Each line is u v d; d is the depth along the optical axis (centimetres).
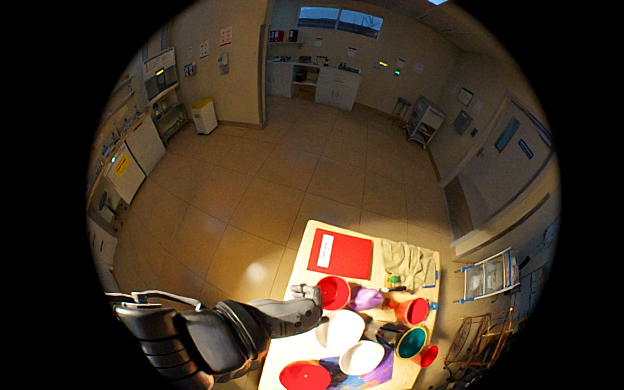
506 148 74.5
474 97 111.7
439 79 183.5
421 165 231.2
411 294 47.3
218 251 109.9
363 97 289.9
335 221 147.2
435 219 172.1
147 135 95.5
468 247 118.8
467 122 136.6
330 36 179.0
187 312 5.7
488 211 105.4
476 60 67.5
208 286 90.7
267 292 102.3
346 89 243.0
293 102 271.5
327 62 211.5
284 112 242.4
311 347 33.2
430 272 51.6
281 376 20.5
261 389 17.3
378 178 189.1
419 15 61.9
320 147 201.0
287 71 227.0
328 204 155.9
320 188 164.7
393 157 222.3
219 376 18.1
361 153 210.0
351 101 262.5
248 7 43.1
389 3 63.1
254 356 6.7
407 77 214.9
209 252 106.9
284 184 159.6
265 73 138.3
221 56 95.5
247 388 38.6
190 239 106.9
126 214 81.0
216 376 16.3
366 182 181.3
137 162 93.7
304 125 225.6
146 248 80.1
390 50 176.2
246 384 42.1
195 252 102.5
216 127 196.6
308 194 158.1
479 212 121.2
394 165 211.5
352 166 191.6
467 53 79.3
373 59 206.4
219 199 136.1
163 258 85.6
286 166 173.2
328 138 215.6
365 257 51.6
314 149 196.8
